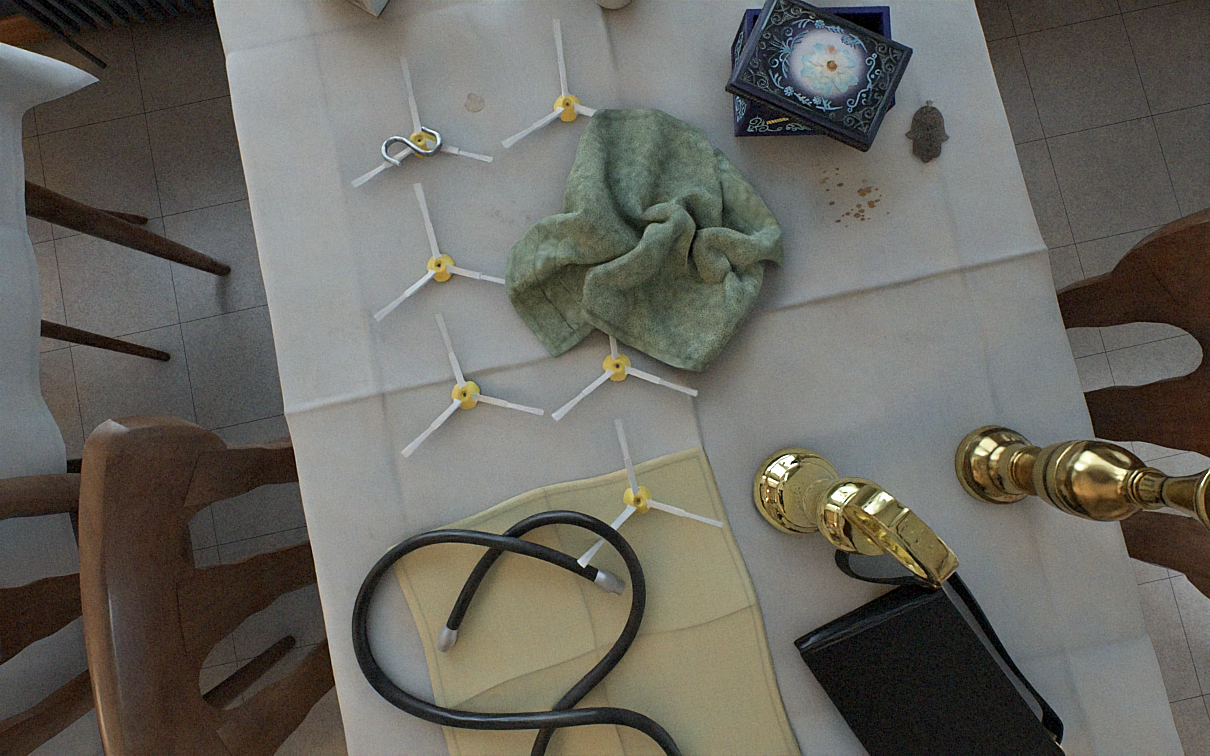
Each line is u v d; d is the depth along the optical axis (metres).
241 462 0.524
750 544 0.451
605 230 0.413
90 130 1.258
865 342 0.462
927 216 0.469
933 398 0.459
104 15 1.096
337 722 1.168
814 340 0.462
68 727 0.626
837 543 0.340
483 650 0.446
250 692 1.173
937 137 0.470
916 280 0.464
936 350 0.461
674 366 0.461
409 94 0.466
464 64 0.480
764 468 0.442
